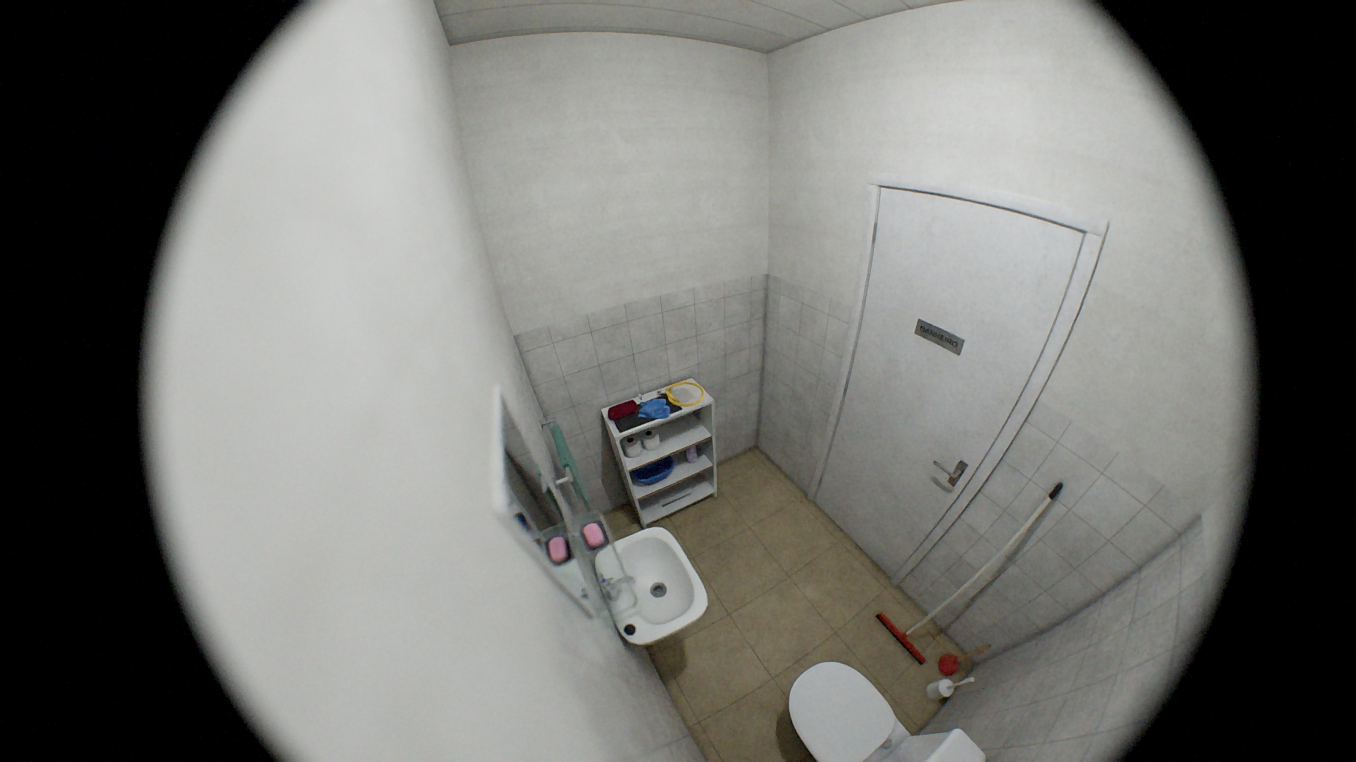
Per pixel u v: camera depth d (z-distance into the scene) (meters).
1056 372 0.728
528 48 0.792
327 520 0.113
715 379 2.190
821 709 0.919
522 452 0.721
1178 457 0.373
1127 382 0.512
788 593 1.758
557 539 0.712
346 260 0.184
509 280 1.274
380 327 0.237
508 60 0.787
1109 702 0.248
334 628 0.084
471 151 0.923
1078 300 0.597
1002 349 0.892
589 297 1.506
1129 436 0.523
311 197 0.129
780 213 1.653
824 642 1.484
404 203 0.328
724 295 1.886
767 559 1.962
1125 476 0.540
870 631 1.488
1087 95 0.328
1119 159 0.343
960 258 0.927
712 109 1.271
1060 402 0.733
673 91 1.149
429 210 0.446
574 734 0.260
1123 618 0.408
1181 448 0.364
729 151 1.431
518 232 1.191
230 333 0.066
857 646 1.431
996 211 0.744
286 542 0.078
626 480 1.960
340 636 0.085
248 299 0.079
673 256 1.609
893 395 1.420
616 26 0.841
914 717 1.040
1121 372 0.526
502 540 0.398
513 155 1.015
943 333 1.093
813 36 0.944
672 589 1.210
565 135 1.069
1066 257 0.598
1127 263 0.434
